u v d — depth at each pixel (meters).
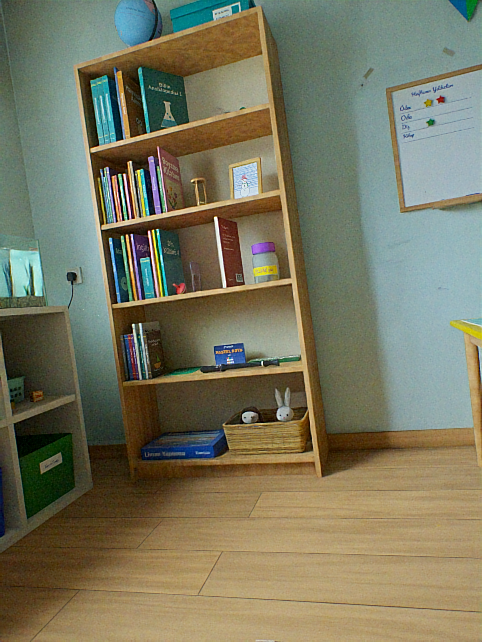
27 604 1.159
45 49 2.267
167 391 2.175
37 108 2.301
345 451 1.953
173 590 1.134
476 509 1.332
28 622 1.087
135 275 1.909
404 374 1.897
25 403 1.813
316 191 1.950
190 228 2.093
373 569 1.112
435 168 1.808
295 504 1.514
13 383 1.844
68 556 1.372
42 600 1.167
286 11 1.940
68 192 2.282
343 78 1.893
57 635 1.027
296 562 1.183
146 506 1.657
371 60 1.860
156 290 1.874
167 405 2.179
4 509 1.561
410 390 1.895
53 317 1.896
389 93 1.832
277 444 1.790
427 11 1.794
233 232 1.892
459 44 1.770
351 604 0.999
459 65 1.774
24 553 1.429
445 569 1.077
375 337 1.920
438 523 1.282
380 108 1.861
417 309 1.868
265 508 1.514
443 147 1.795
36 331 1.923
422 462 1.727
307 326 1.820
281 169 1.680
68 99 2.250
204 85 2.034
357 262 1.922
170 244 1.941
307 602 1.024
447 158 1.794
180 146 1.962
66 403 1.904
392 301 1.893
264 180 1.986
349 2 1.870
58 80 2.258
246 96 1.986
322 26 1.904
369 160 1.884
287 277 1.984
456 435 1.844
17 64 2.317
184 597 1.100
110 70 1.928
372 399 1.939
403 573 1.082
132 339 1.919
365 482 1.615
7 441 1.540
